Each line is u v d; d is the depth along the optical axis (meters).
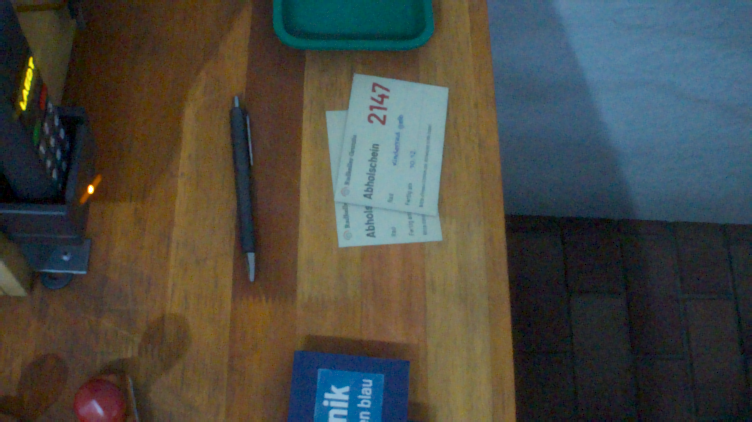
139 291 0.554
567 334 1.584
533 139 1.400
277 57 0.635
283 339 0.551
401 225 0.590
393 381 0.530
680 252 1.667
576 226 1.668
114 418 0.457
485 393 0.549
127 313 0.548
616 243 1.669
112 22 0.636
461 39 0.658
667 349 1.583
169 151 0.597
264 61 0.633
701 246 1.678
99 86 0.612
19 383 0.522
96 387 0.458
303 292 0.565
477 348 0.561
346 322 0.560
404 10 0.661
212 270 0.565
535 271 1.622
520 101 1.292
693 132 1.363
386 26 0.653
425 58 0.647
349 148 0.608
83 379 0.527
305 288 0.566
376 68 0.639
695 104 1.289
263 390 0.537
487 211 0.601
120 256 0.563
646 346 1.582
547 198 1.601
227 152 0.600
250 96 0.620
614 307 1.608
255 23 0.646
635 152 1.436
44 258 0.553
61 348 0.534
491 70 0.649
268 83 0.626
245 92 0.621
